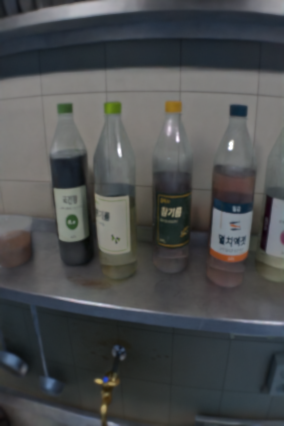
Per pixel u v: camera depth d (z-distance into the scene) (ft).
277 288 1.900
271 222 1.839
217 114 2.104
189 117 2.149
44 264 2.191
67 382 3.398
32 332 3.221
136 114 2.213
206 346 2.814
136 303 1.807
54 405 3.274
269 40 1.833
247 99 2.028
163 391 3.134
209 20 1.829
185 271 2.114
